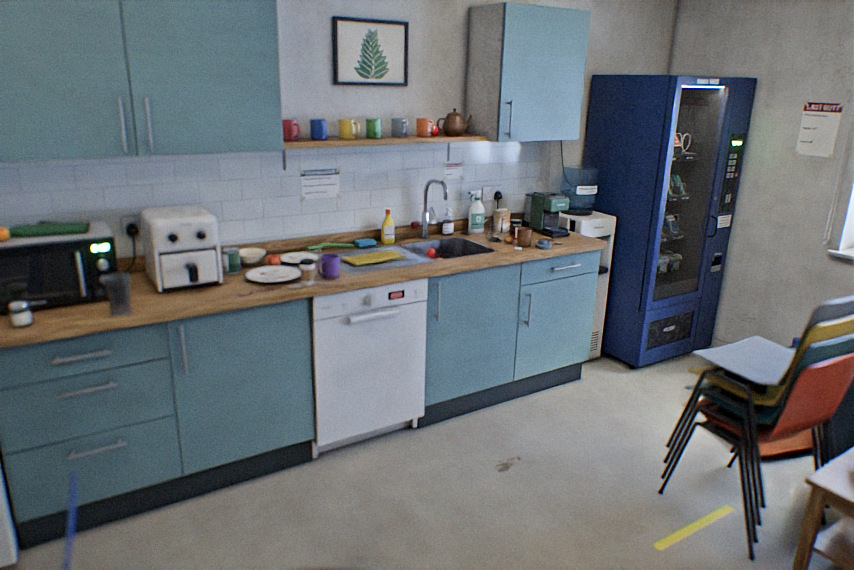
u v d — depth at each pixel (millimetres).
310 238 3293
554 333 3653
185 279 2619
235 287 2696
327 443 2998
